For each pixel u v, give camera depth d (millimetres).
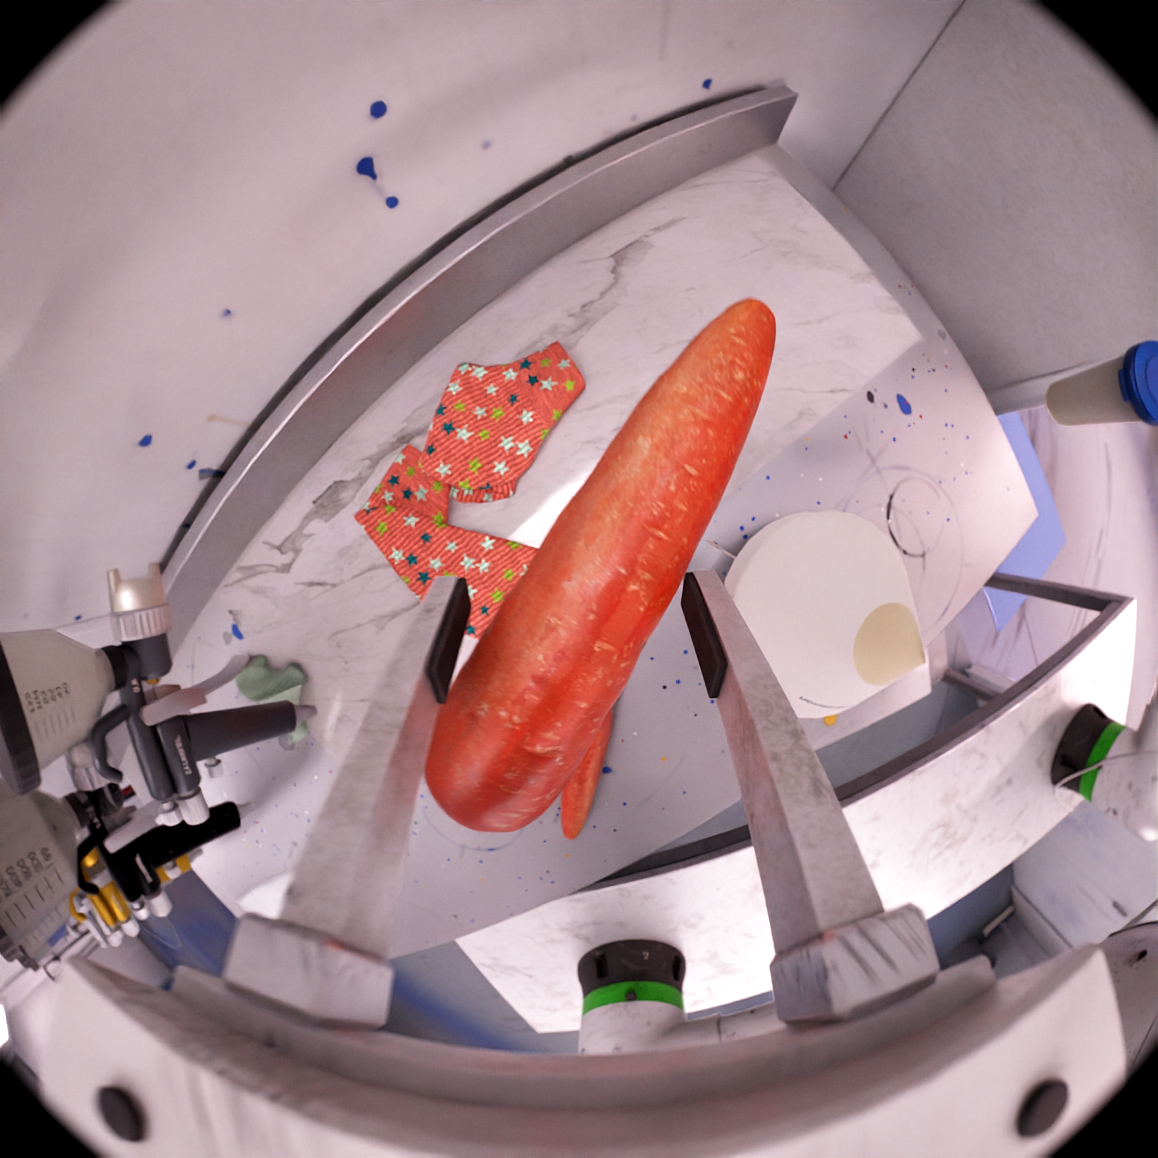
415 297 264
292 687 359
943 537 329
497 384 327
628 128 233
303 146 121
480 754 90
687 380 87
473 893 414
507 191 249
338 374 280
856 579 214
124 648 127
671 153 250
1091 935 531
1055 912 863
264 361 243
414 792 68
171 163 76
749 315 88
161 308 140
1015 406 500
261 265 173
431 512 343
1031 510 314
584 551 88
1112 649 352
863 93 241
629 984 388
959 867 415
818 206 293
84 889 119
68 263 69
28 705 65
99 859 213
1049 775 387
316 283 219
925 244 452
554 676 87
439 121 156
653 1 105
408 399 348
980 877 417
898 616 189
